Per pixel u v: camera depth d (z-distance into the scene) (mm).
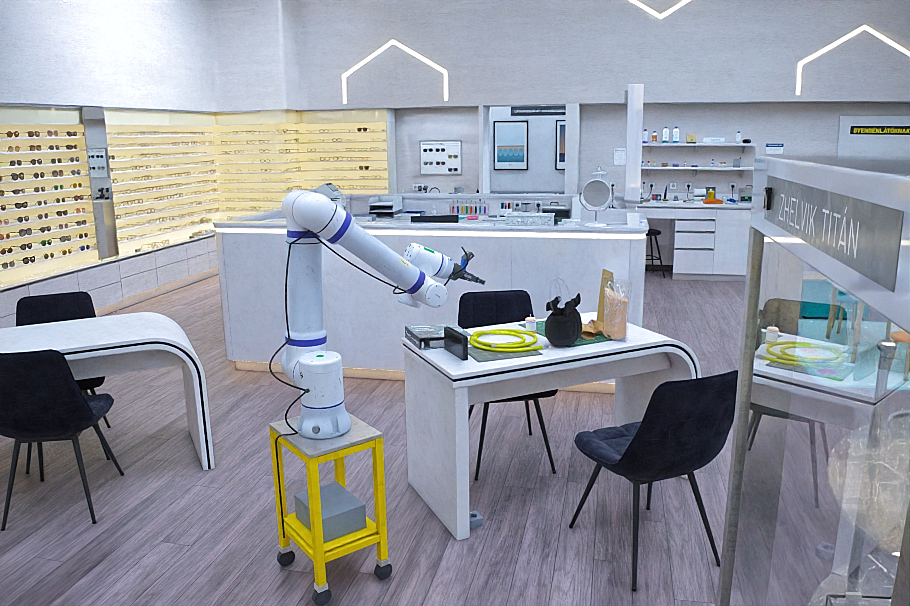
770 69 7735
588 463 3675
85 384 3657
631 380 3802
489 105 8581
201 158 8863
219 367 5318
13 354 2848
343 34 8701
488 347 3104
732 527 950
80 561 2829
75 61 6388
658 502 3263
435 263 2885
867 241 467
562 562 2814
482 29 8326
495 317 3874
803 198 633
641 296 4473
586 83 8205
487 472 3596
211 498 3354
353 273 4825
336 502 2679
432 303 2740
